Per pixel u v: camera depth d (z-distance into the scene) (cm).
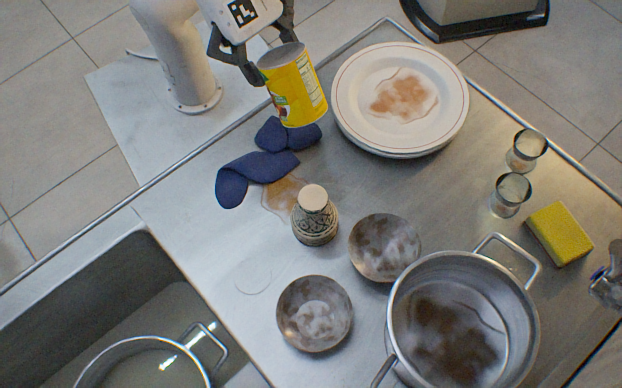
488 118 101.3
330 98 104.4
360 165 97.5
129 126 118.7
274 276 88.4
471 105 102.7
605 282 40.5
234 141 100.5
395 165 97.3
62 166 203.6
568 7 233.3
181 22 99.1
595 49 222.3
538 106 210.0
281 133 98.1
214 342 103.6
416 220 92.2
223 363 102.6
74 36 233.4
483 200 93.6
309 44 227.5
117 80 124.6
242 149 99.7
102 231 92.9
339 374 81.2
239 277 88.5
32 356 97.7
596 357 70.7
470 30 224.8
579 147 201.2
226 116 119.2
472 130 100.2
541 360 81.3
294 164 97.1
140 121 119.2
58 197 197.6
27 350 95.1
